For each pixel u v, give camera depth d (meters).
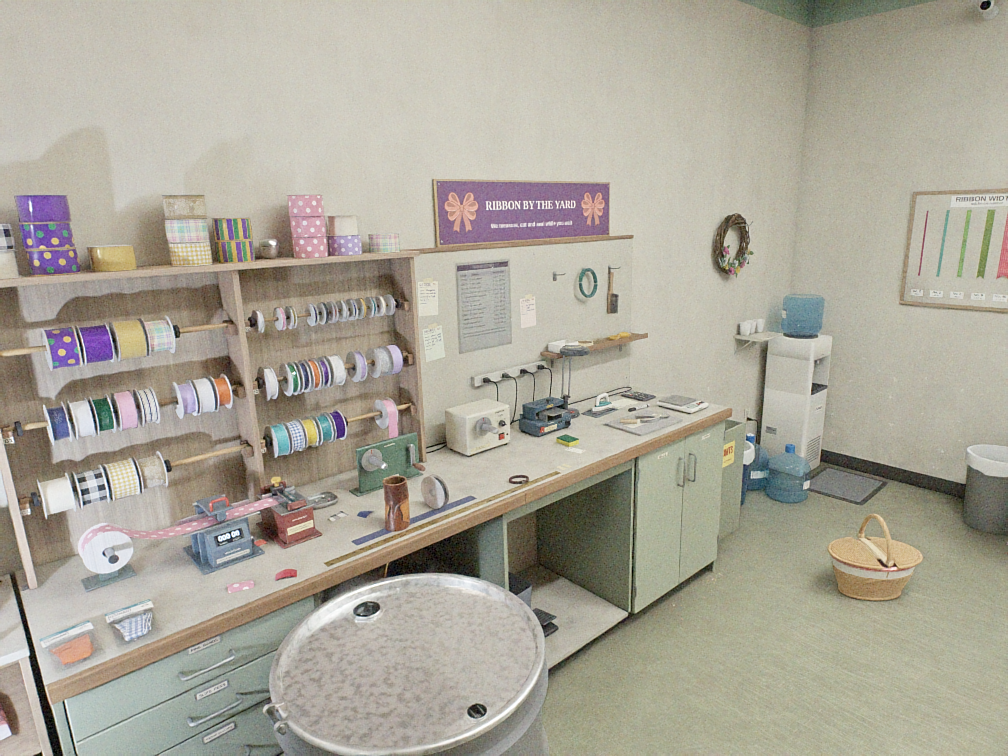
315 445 2.226
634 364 3.583
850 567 3.030
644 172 3.354
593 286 3.174
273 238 2.131
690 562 3.136
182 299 1.964
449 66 2.465
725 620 2.958
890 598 3.071
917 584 3.199
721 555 3.511
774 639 2.819
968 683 2.534
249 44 1.980
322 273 2.251
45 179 1.704
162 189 1.890
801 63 4.242
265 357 2.167
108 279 1.826
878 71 4.019
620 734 2.330
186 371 2.007
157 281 1.910
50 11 1.652
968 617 2.935
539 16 2.715
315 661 1.499
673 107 3.423
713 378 4.181
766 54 3.940
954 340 3.984
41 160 1.691
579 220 3.067
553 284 3.024
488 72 2.591
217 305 2.035
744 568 3.379
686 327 3.867
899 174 4.039
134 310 1.883
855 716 2.385
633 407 3.104
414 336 2.397
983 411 3.940
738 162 3.938
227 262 1.928
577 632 2.742
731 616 2.985
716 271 3.984
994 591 3.126
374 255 2.201
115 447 1.911
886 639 2.801
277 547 1.903
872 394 4.403
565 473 2.387
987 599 3.064
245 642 1.648
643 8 3.135
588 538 2.977
